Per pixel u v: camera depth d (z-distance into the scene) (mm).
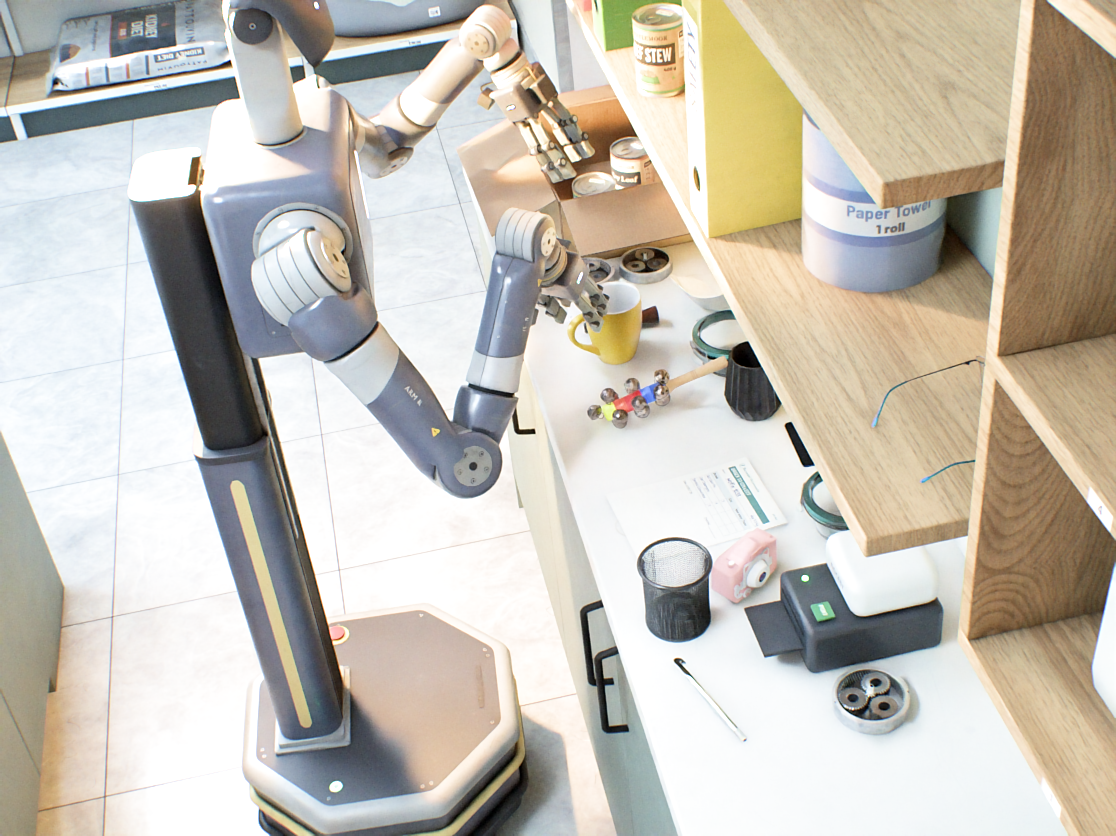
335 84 5336
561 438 2241
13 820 2644
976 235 1773
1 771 2631
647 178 2690
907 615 1811
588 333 2432
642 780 2077
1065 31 940
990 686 1232
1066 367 1072
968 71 1327
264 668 2544
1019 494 1176
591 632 2375
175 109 5273
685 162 2019
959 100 1287
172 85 5182
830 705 1801
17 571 3056
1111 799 1132
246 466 2271
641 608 1954
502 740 2639
